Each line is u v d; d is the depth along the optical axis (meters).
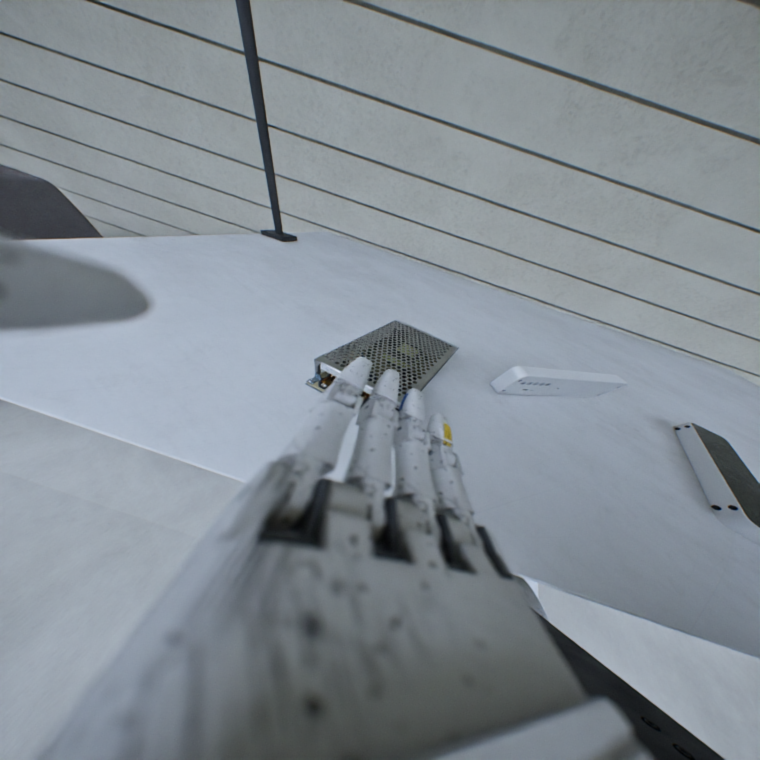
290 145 0.590
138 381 0.155
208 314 0.231
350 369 0.090
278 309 0.275
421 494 0.061
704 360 0.755
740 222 0.484
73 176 0.847
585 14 0.353
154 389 0.153
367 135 0.534
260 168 0.653
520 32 0.379
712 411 0.396
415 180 0.578
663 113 0.404
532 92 0.424
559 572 0.132
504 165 0.512
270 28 0.447
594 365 0.417
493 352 0.344
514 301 0.650
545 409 0.261
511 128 0.466
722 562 0.167
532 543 0.141
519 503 0.160
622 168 0.468
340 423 0.062
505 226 0.605
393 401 0.095
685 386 0.464
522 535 0.143
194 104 0.576
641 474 0.218
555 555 0.139
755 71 0.353
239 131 0.596
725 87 0.370
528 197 0.545
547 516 0.158
